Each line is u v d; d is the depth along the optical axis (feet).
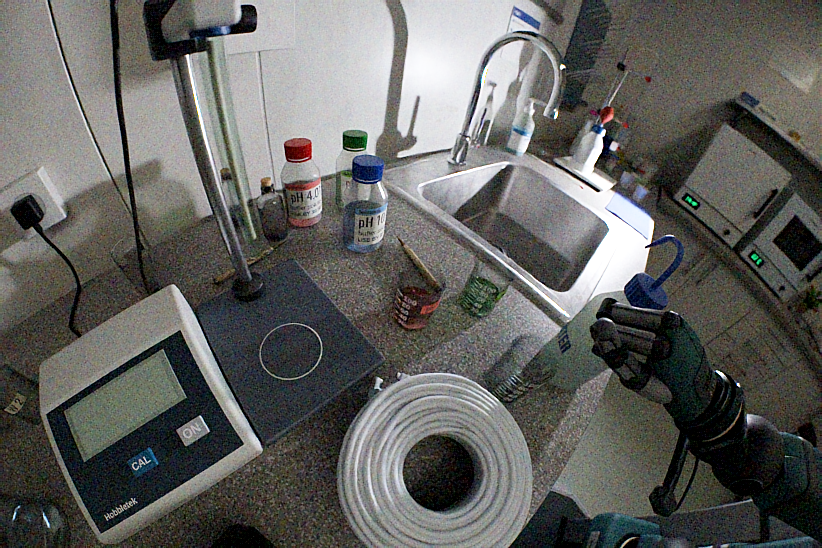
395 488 0.570
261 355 0.872
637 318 0.499
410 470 0.749
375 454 0.614
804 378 1.529
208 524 0.565
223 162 1.360
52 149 0.661
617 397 4.036
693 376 0.395
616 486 3.002
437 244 1.439
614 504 2.820
